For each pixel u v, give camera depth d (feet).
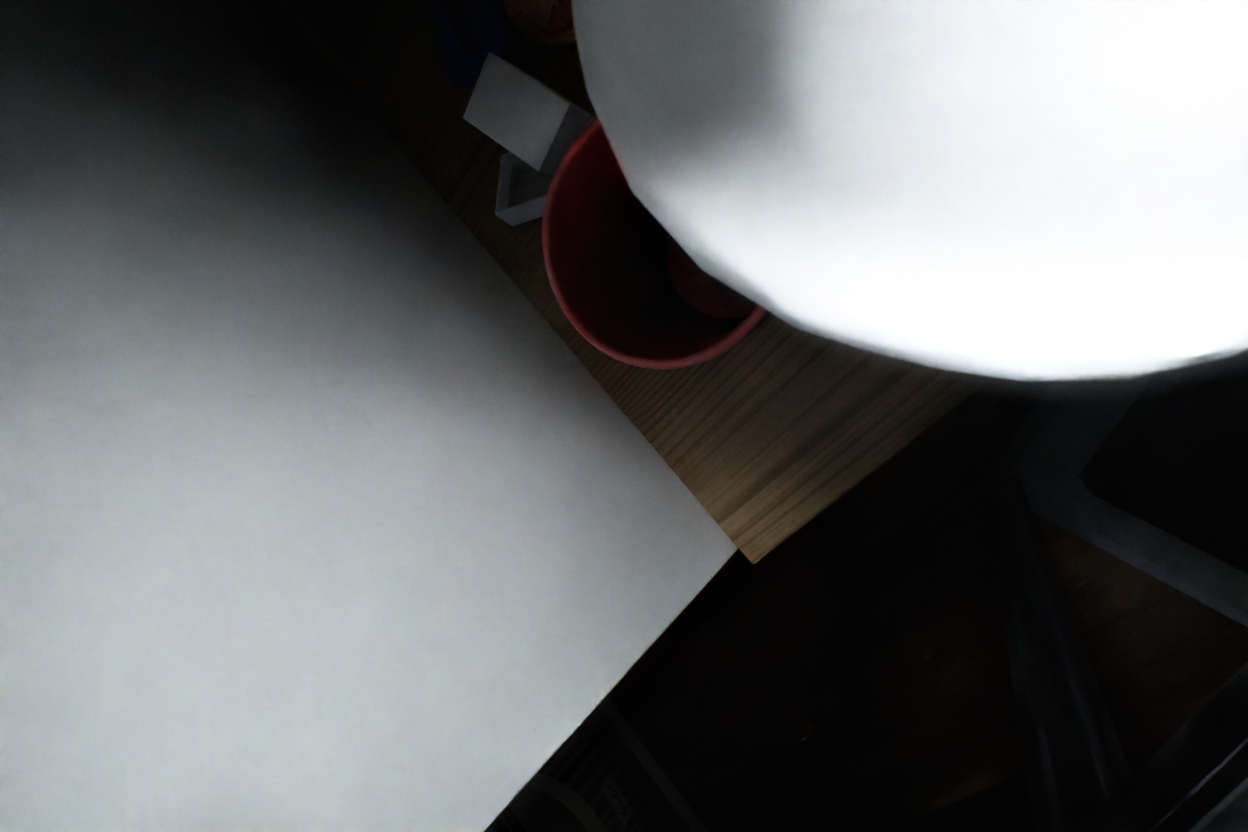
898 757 4.067
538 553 0.797
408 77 1.319
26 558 0.447
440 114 1.295
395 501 0.703
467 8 1.141
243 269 0.794
